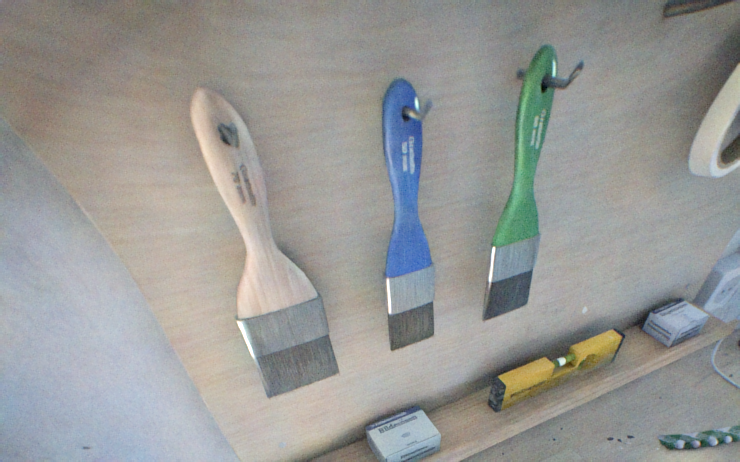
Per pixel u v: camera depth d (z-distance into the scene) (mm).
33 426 373
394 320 399
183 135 267
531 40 333
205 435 469
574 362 613
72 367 353
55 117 251
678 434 829
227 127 254
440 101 322
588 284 575
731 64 455
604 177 456
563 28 342
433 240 404
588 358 636
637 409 872
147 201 278
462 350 539
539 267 504
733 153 490
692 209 575
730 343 1010
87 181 264
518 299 465
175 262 308
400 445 511
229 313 355
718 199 590
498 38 320
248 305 321
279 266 313
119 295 332
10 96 246
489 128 355
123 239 285
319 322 360
